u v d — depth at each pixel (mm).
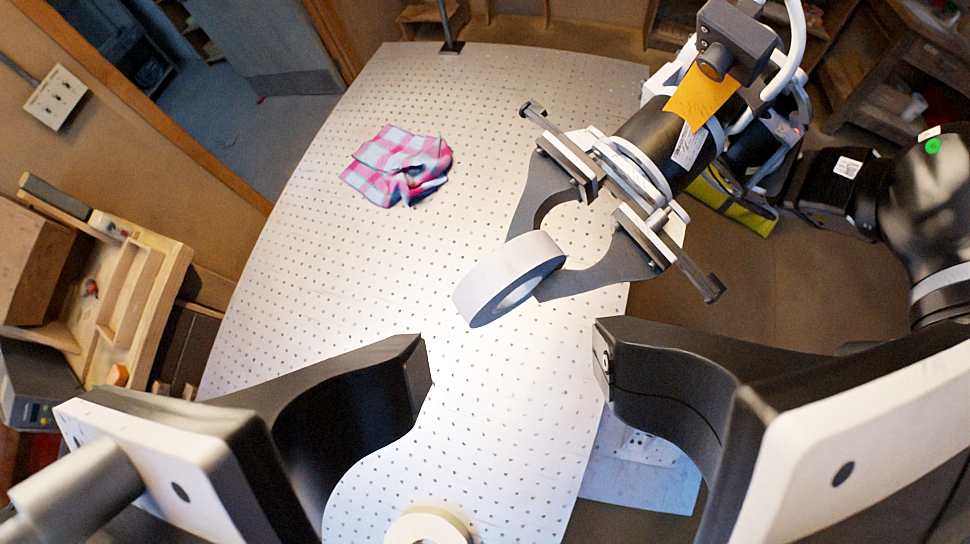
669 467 636
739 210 1200
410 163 640
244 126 2058
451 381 523
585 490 649
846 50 1259
